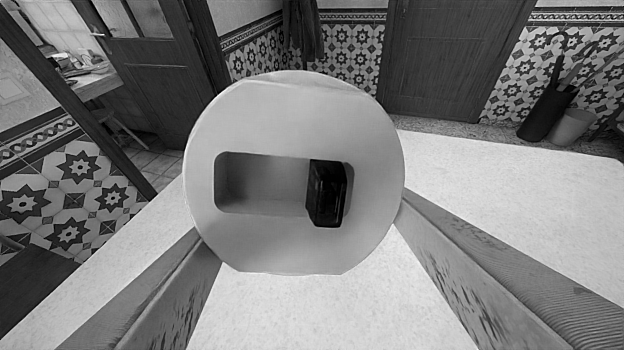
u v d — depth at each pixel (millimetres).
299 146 63
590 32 1660
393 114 2568
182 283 55
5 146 740
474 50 1947
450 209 587
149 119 2059
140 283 50
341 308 436
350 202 69
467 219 563
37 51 759
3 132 730
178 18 1367
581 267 468
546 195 603
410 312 426
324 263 72
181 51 1513
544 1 1628
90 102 2424
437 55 2055
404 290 454
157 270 54
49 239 884
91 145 956
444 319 415
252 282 480
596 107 1944
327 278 478
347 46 2237
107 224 1070
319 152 64
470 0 1747
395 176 68
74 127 894
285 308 442
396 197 70
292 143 63
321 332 410
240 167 76
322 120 61
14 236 794
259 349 397
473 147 761
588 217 550
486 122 2298
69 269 677
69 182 910
